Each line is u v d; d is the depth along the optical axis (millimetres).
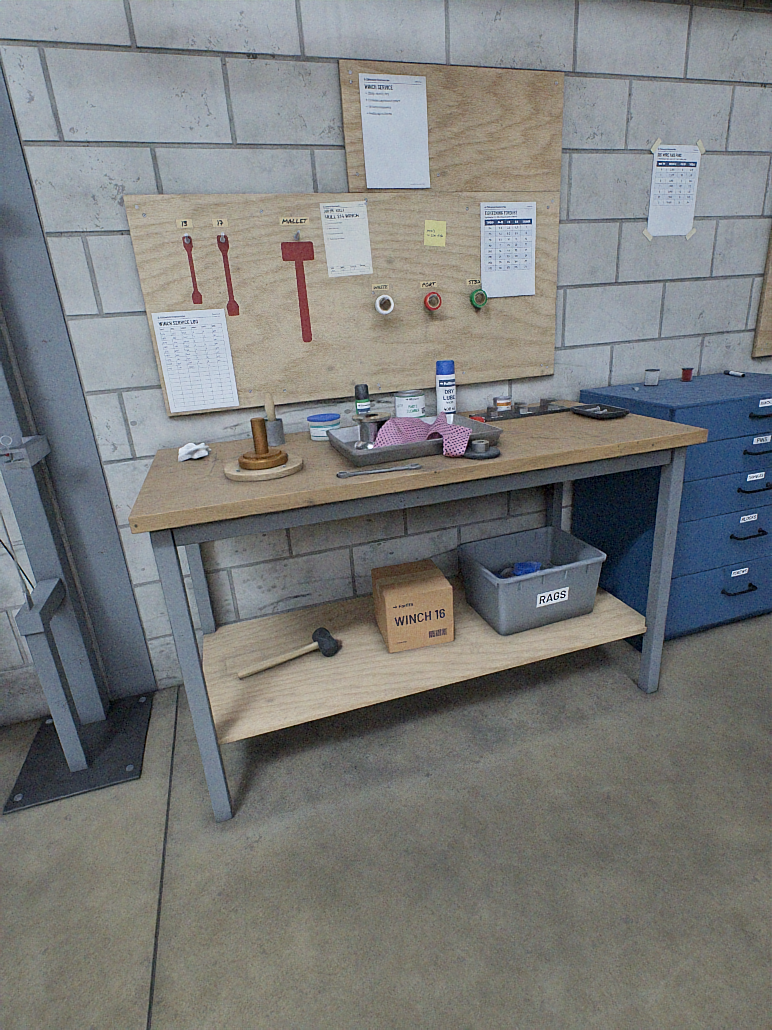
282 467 1337
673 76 1878
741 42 1914
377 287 1776
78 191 1483
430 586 1704
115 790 1576
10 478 1546
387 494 1319
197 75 1485
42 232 1491
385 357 1854
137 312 1615
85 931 1209
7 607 1757
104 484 1730
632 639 2055
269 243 1643
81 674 1780
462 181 1756
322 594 2079
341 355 1808
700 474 1806
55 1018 1058
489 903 1209
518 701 1819
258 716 1484
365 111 1611
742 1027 977
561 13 1712
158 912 1242
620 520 2013
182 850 1381
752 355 2343
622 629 1759
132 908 1250
